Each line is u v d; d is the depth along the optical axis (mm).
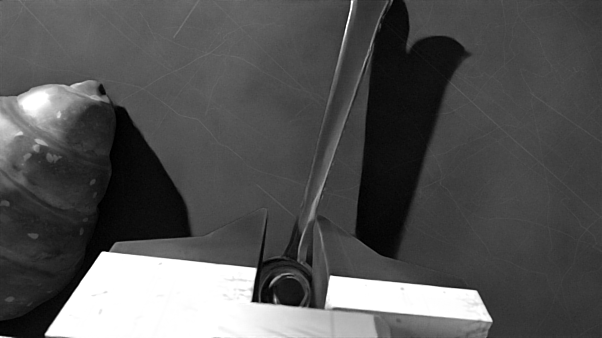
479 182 170
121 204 196
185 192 191
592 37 166
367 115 179
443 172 173
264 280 179
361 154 179
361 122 179
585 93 165
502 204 168
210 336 76
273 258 166
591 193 163
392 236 175
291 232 167
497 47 172
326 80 183
